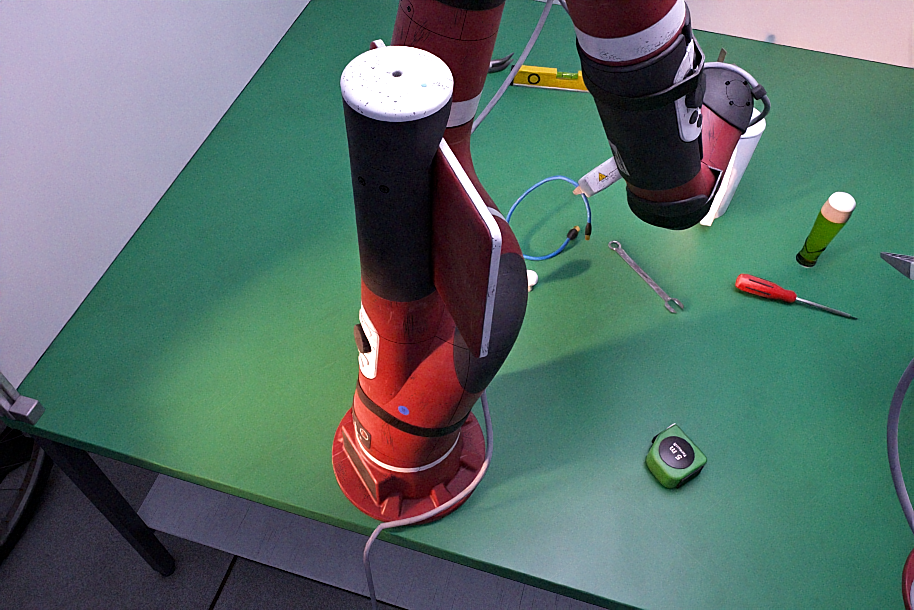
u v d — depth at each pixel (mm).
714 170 801
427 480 932
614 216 1297
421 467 901
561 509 967
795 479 1002
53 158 1016
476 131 1428
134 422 1028
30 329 1053
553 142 1414
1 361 1013
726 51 1614
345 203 1299
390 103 508
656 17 555
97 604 1573
